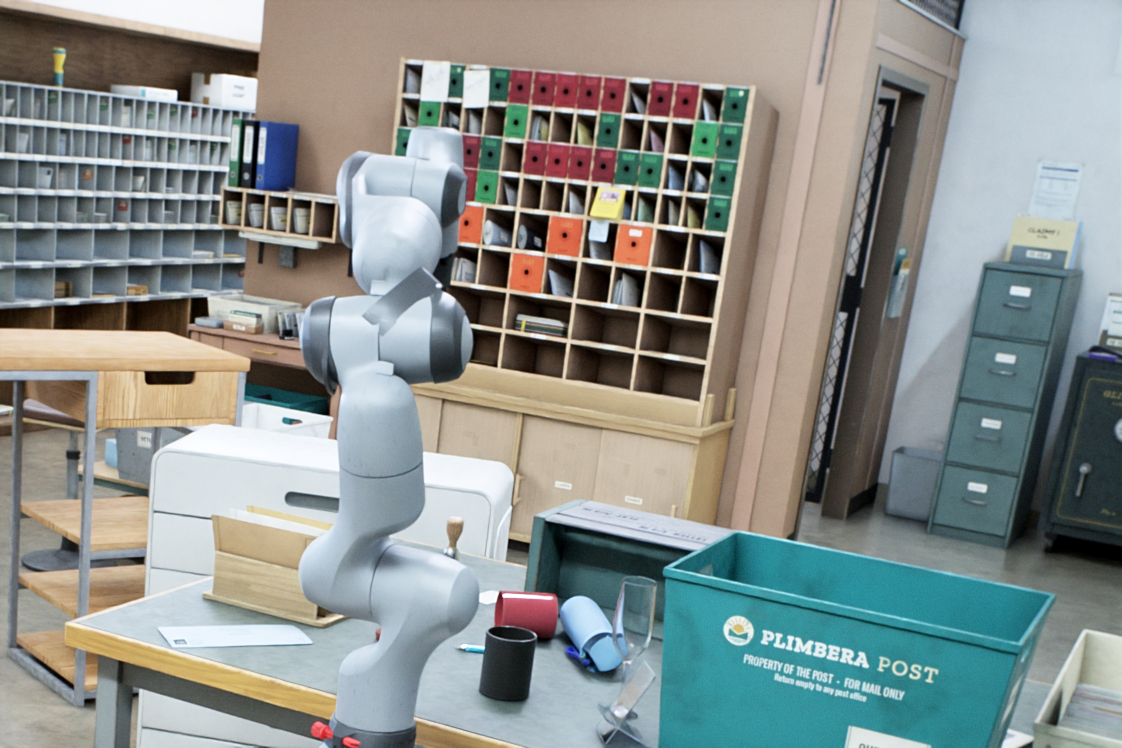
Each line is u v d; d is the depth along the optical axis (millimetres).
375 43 7114
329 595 2171
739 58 6399
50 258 8161
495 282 6878
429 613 2116
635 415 6534
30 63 8222
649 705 2578
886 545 7790
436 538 3733
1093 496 7765
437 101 6614
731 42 6399
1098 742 2263
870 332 7975
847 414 8121
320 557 2162
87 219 8361
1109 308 8039
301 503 3782
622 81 6237
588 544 3072
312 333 2031
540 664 2728
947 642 2077
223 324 7359
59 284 8360
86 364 4277
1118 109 7896
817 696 2185
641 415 6522
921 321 8560
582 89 6319
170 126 8803
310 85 7310
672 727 2306
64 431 8447
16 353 4212
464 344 2025
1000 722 2162
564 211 6482
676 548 2991
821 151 6335
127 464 6014
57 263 8171
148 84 9077
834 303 7041
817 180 6368
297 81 7336
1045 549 7992
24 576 4879
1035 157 8119
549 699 2557
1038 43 7993
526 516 6854
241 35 9550
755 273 6567
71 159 8080
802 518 8210
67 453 5859
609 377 6936
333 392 2076
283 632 2738
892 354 8372
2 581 5717
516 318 6771
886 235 7833
